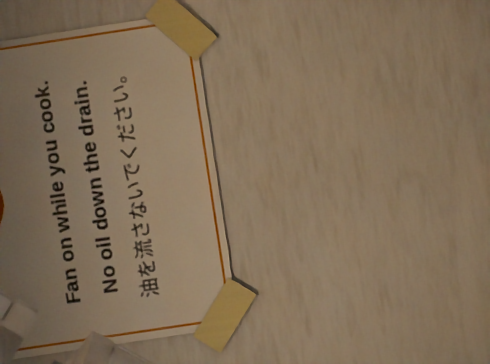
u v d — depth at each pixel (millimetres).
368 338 519
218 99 520
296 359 519
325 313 519
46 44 522
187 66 520
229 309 518
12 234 522
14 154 522
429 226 518
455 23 518
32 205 522
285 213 520
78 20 522
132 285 520
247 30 520
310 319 519
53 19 522
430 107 518
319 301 519
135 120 520
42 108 522
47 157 521
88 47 521
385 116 519
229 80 520
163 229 520
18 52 522
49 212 521
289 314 520
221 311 519
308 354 519
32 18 523
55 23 522
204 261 519
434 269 518
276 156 520
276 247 520
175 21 519
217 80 520
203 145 520
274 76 520
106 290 521
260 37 520
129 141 520
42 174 522
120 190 521
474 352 517
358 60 519
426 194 518
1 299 110
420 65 518
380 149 519
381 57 519
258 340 520
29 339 522
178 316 520
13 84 522
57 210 521
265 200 520
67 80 521
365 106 519
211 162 519
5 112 522
